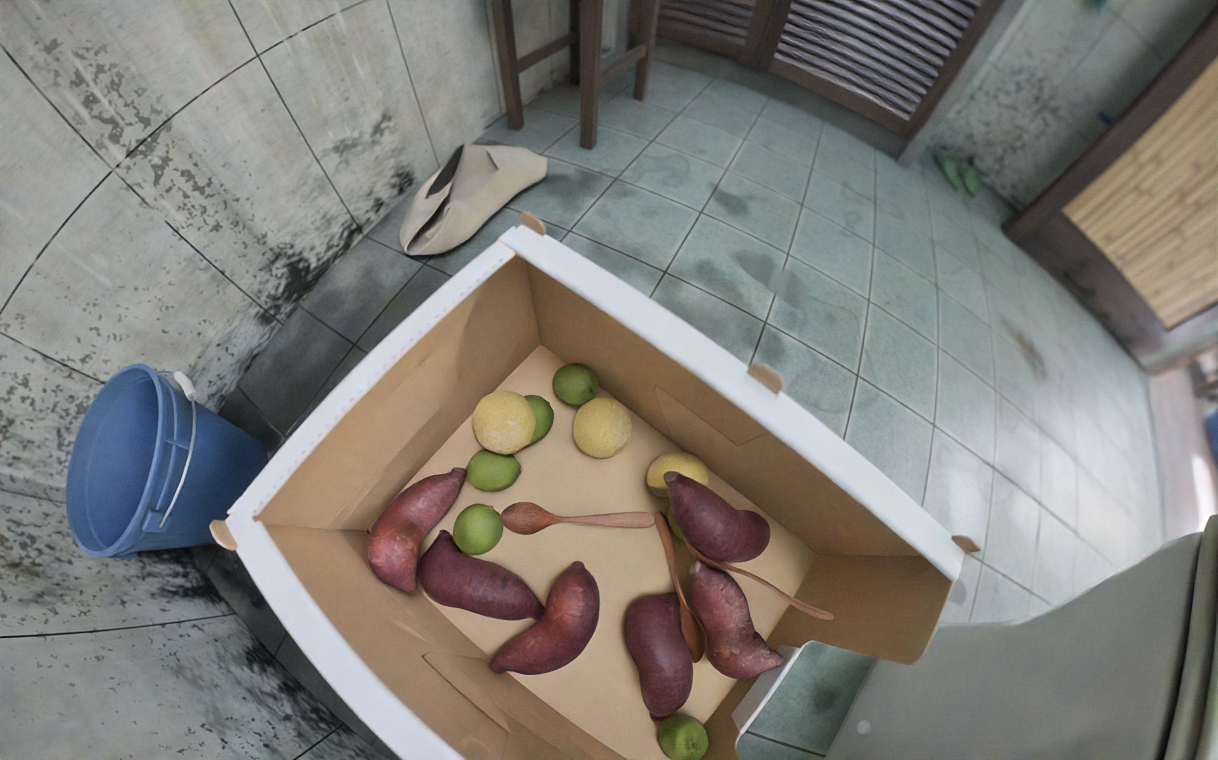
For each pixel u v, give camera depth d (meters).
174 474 0.284
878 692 0.331
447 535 0.440
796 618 0.383
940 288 0.648
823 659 0.388
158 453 0.261
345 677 0.188
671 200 0.702
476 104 0.719
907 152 0.800
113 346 0.300
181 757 0.148
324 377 0.545
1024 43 0.454
